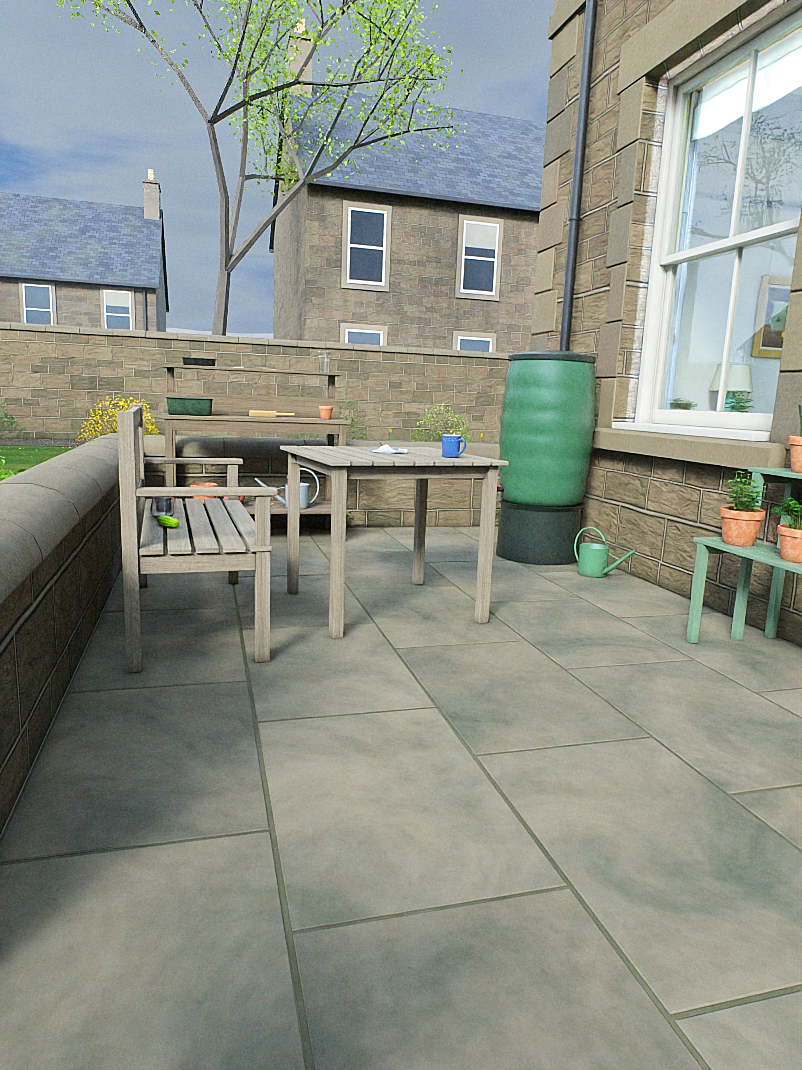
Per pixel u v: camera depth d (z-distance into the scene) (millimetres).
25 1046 1057
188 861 1488
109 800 1697
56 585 2167
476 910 1378
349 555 4430
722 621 3354
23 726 1755
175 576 3762
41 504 2113
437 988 1192
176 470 4952
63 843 1530
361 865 1498
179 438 4989
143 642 2763
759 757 2040
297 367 13778
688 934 1338
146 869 1458
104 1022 1103
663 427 3860
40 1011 1118
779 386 3120
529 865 1520
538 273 5334
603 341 4483
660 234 4190
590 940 1313
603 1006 1169
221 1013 1127
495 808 1729
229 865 1481
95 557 2947
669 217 4127
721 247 3718
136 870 1454
